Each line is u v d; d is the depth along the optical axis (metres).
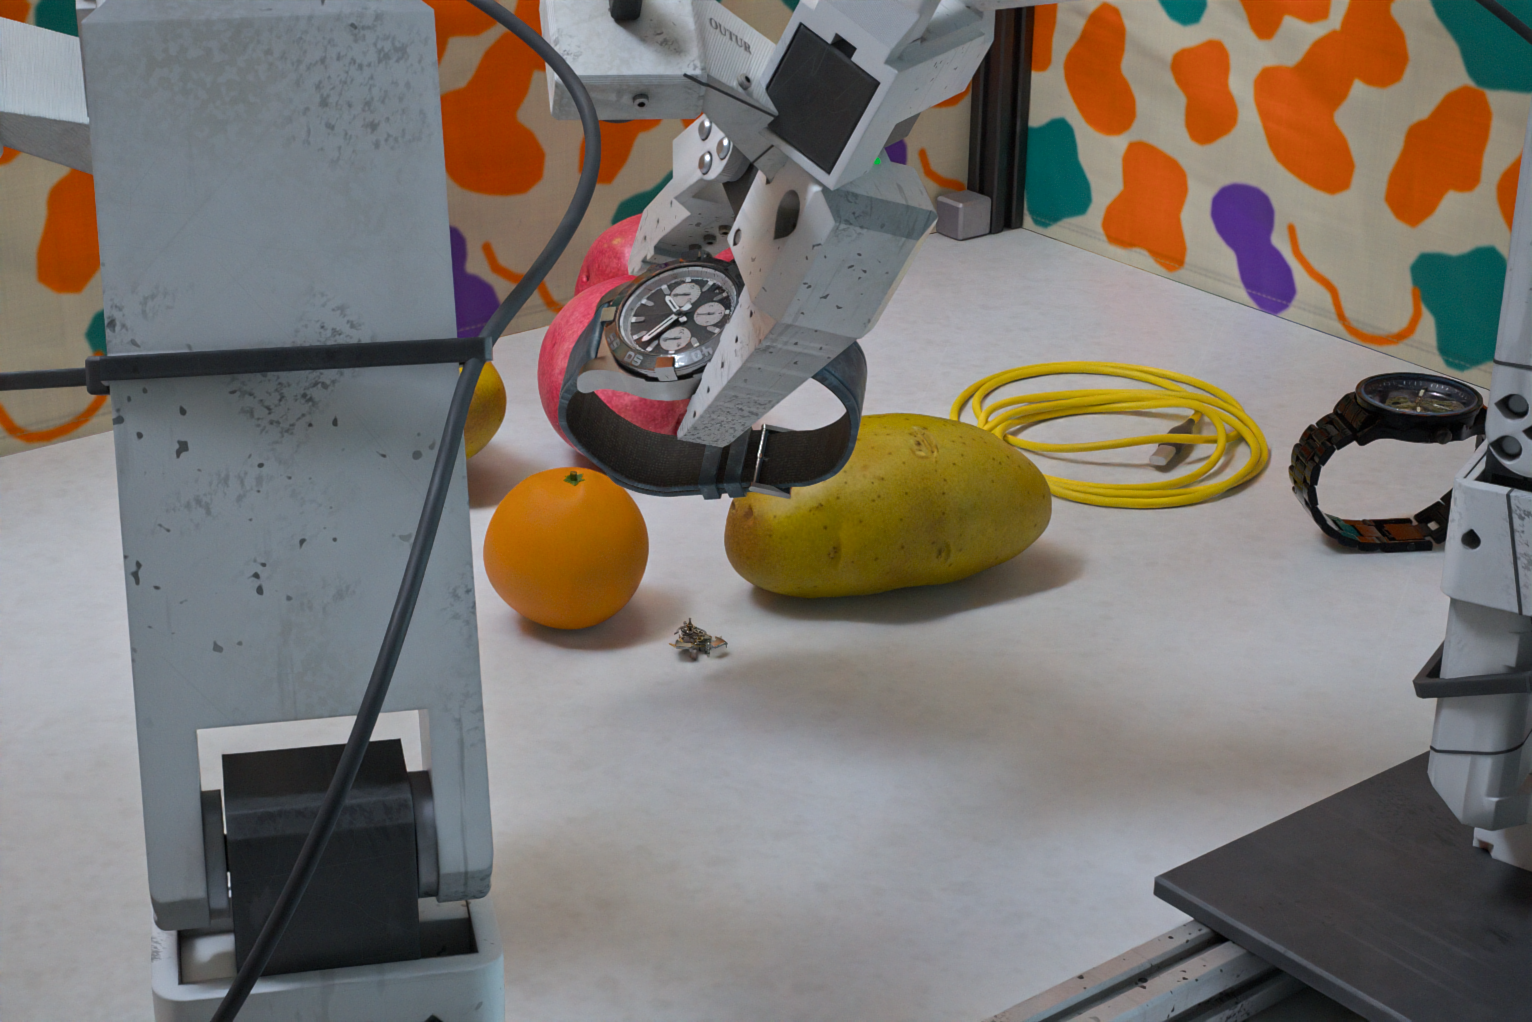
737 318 0.682
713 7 0.634
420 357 0.393
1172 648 0.818
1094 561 0.878
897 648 0.816
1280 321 1.105
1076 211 1.191
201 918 0.398
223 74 0.390
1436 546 0.893
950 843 0.707
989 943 0.662
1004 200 1.208
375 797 0.397
